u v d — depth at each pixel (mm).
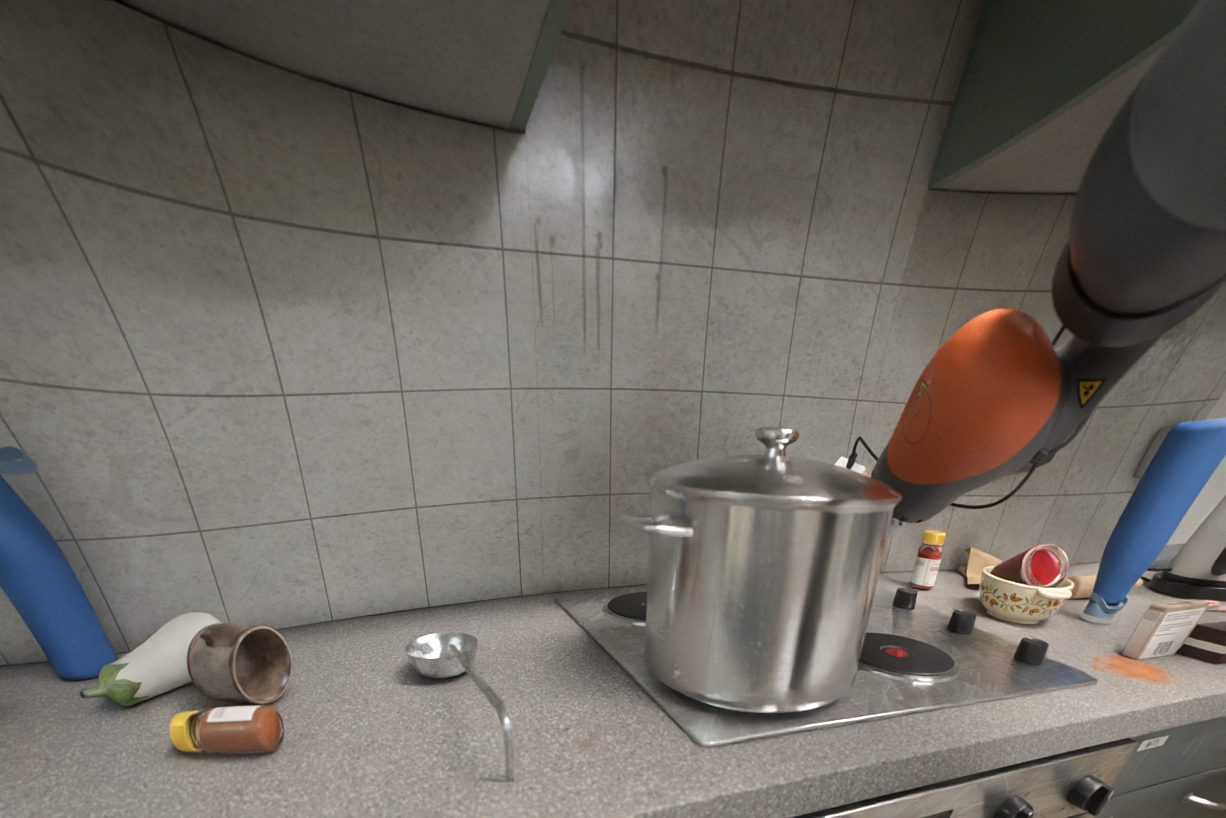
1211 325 1059
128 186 563
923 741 550
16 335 589
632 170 666
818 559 473
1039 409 501
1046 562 838
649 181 677
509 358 733
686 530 493
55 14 522
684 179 687
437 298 672
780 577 482
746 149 692
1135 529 812
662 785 483
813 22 663
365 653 735
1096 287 412
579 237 683
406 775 495
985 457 534
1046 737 588
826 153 722
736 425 879
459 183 625
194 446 673
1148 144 366
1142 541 812
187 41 540
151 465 670
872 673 670
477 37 504
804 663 530
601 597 904
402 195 616
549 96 616
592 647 739
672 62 636
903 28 694
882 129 731
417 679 662
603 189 667
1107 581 863
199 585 759
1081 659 755
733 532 473
